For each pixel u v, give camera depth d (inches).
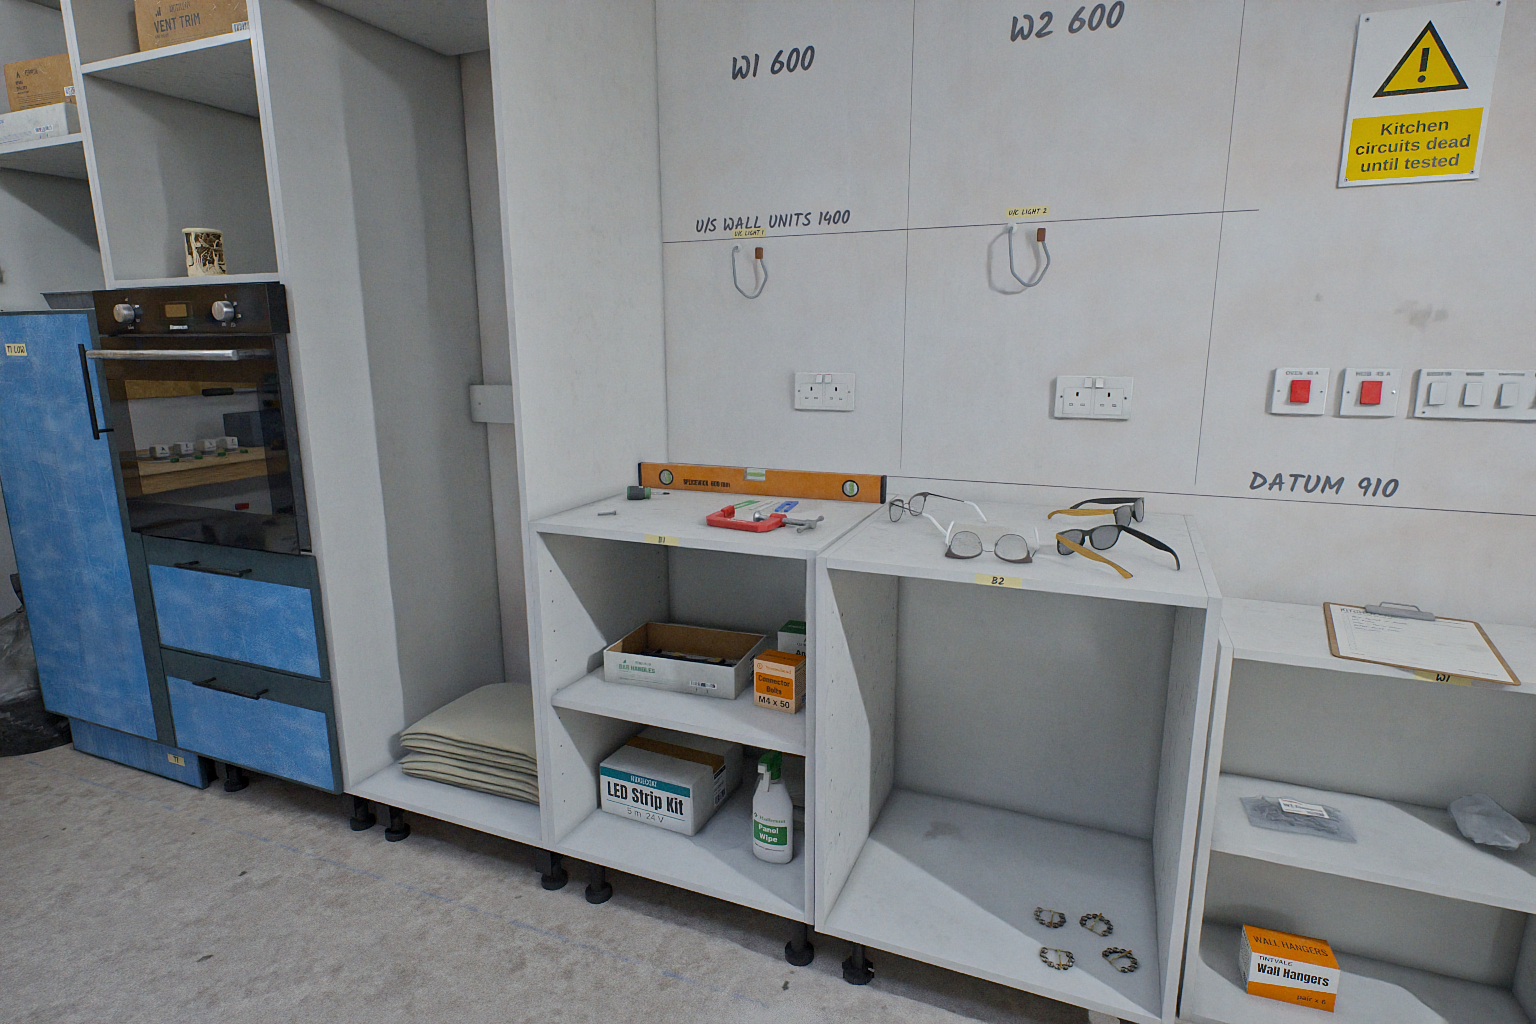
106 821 84.57
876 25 68.02
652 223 77.20
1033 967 55.90
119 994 62.16
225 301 69.60
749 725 61.96
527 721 79.20
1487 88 53.94
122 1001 61.50
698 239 77.72
